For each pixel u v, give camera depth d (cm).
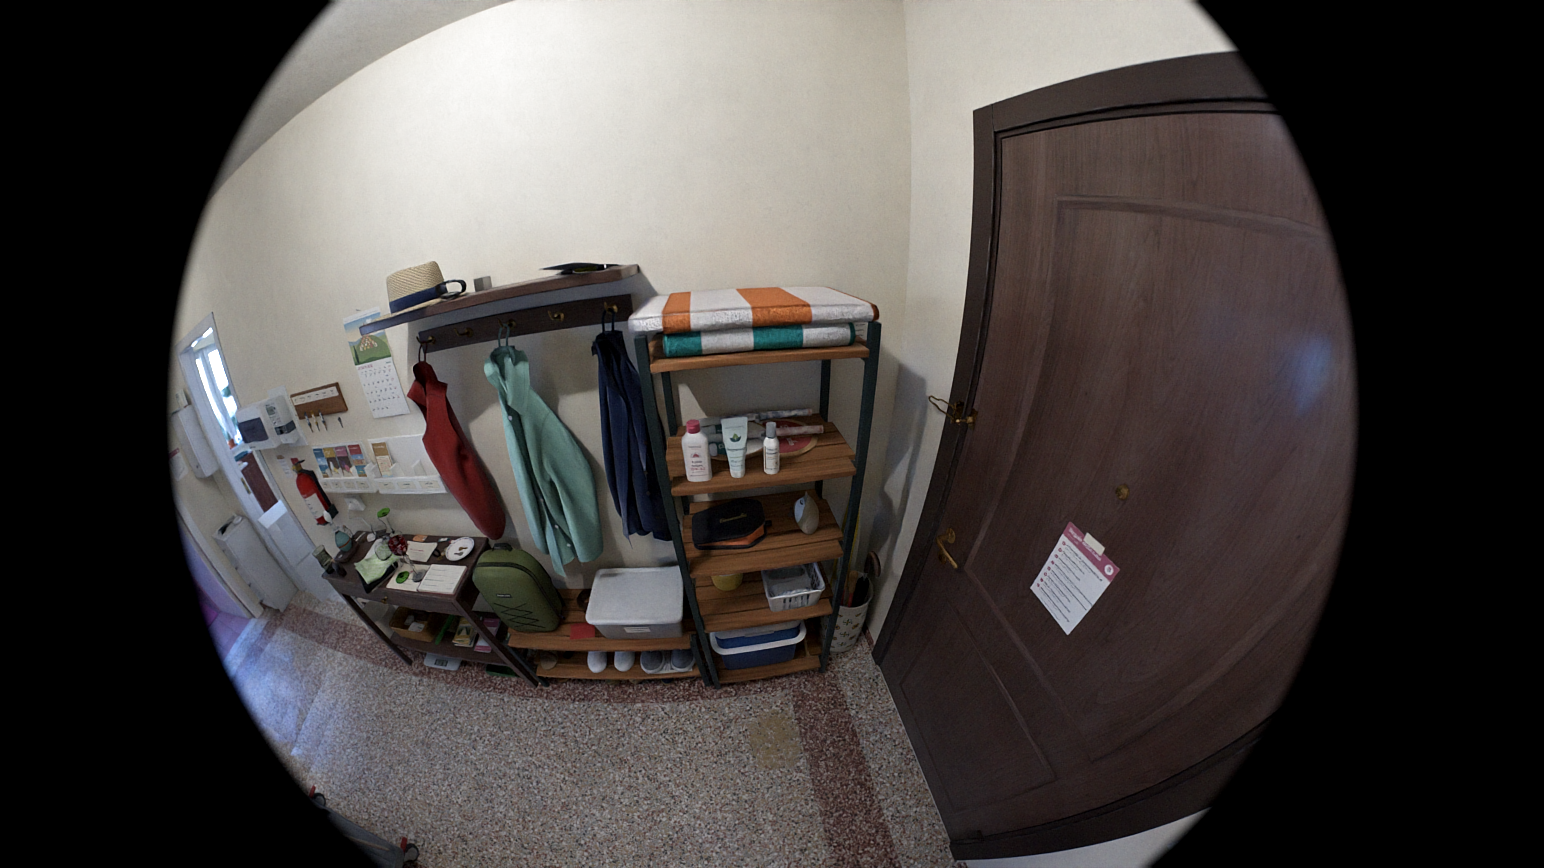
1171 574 31.2
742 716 130.5
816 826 83.2
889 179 94.8
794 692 141.3
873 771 102.6
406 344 88.2
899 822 79.9
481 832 57.7
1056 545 57.8
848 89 80.6
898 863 64.0
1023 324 64.9
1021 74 43.7
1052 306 56.1
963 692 83.5
